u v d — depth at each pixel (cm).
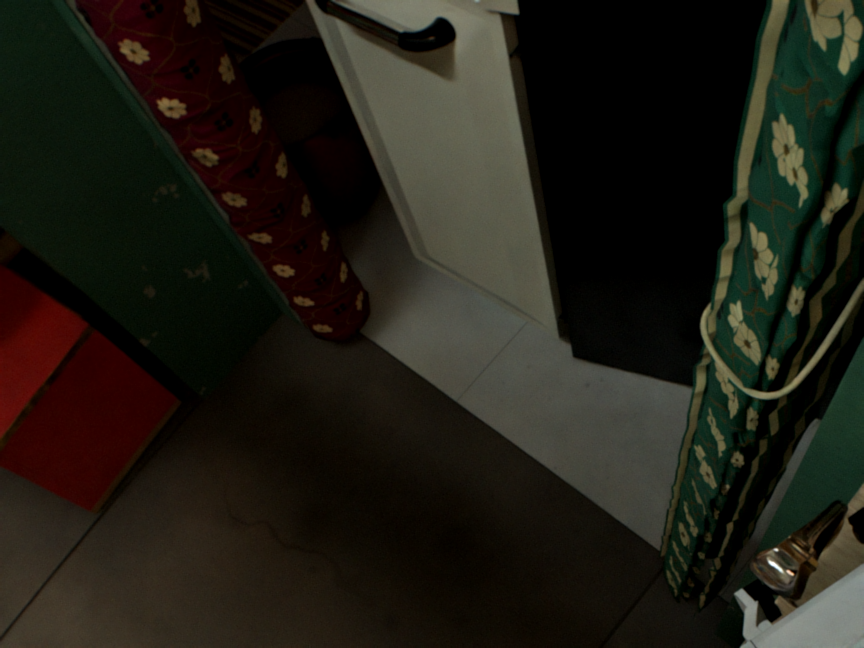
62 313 118.9
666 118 84.5
